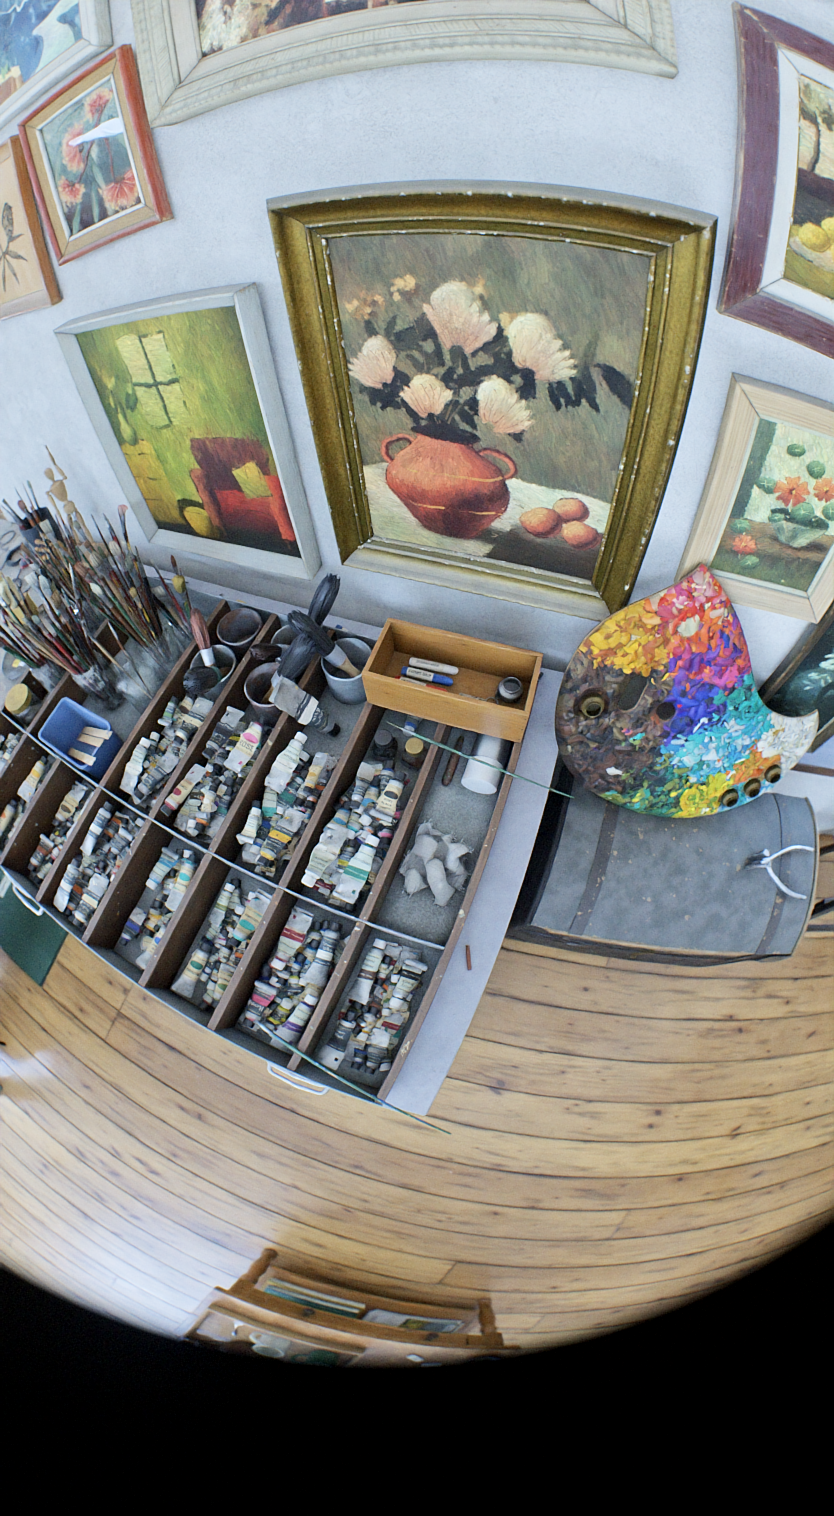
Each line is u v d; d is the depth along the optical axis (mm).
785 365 443
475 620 1061
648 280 435
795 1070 601
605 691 816
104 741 867
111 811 783
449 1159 719
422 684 887
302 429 856
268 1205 580
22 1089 738
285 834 753
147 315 706
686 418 574
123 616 883
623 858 861
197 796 816
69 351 812
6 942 1155
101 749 862
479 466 746
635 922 785
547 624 985
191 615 972
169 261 662
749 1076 670
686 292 412
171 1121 791
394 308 595
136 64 354
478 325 574
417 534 907
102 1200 450
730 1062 740
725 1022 853
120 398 902
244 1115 842
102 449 1002
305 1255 411
